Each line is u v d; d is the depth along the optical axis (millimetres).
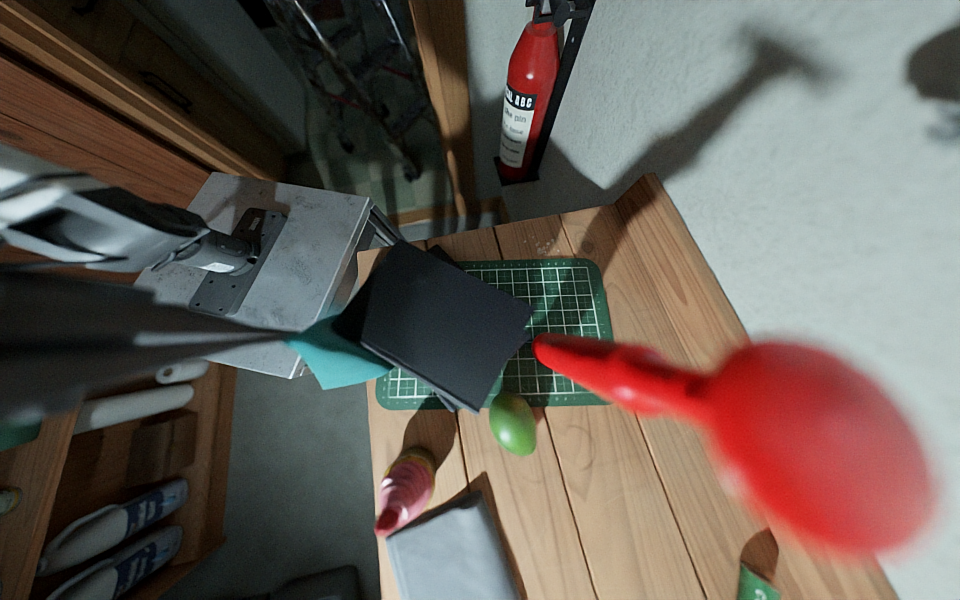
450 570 222
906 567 161
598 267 316
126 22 757
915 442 51
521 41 361
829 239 162
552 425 262
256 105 1136
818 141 157
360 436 999
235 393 1057
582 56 366
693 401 78
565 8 289
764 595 201
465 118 717
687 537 231
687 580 221
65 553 624
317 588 795
